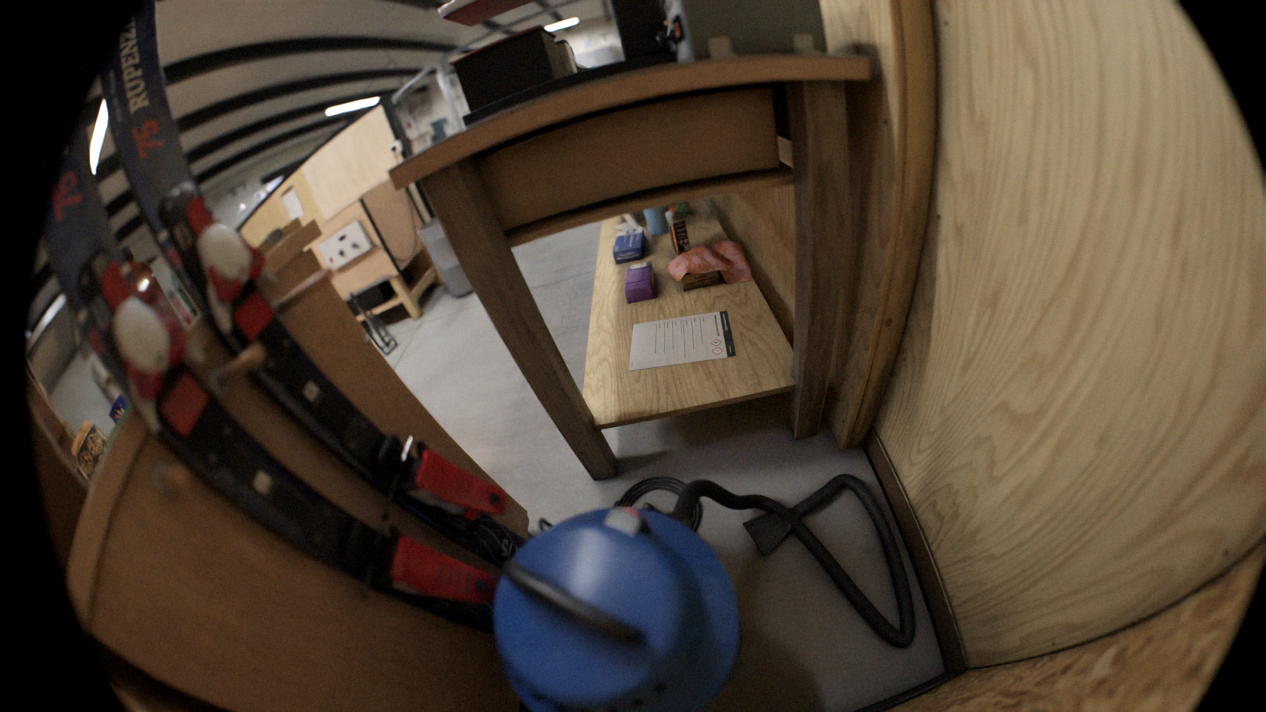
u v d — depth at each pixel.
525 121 0.377
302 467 0.294
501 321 0.623
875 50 0.325
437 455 0.432
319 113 2.873
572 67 0.607
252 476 0.197
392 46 2.225
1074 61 0.094
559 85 0.457
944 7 0.212
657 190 0.604
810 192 0.507
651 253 1.514
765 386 0.874
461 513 0.497
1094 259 0.179
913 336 0.601
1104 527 0.170
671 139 0.519
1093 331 0.199
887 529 0.695
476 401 1.374
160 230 0.093
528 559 0.376
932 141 0.375
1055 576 0.236
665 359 1.016
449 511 0.453
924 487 0.619
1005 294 0.339
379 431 0.392
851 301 0.692
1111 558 0.147
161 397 0.100
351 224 1.545
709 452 1.006
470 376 1.506
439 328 1.930
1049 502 0.275
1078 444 0.231
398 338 2.005
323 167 1.679
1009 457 0.364
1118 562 0.134
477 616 0.457
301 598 0.224
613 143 0.516
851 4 0.308
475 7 0.355
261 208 1.668
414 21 2.071
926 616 0.544
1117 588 0.122
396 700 0.274
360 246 1.651
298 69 1.434
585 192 0.569
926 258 0.503
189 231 0.130
